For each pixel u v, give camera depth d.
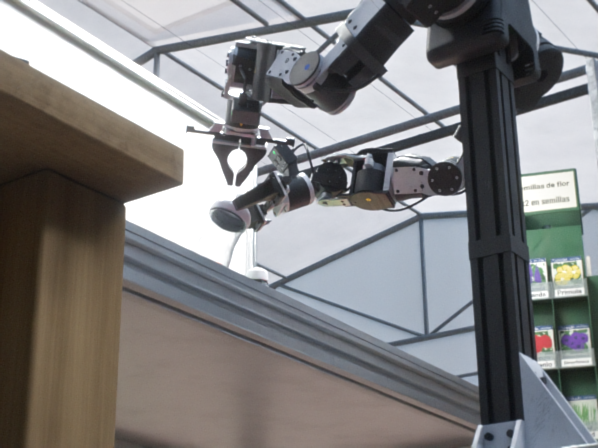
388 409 2.080
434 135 5.821
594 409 2.808
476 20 1.649
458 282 9.499
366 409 2.079
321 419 2.148
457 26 1.667
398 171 1.921
